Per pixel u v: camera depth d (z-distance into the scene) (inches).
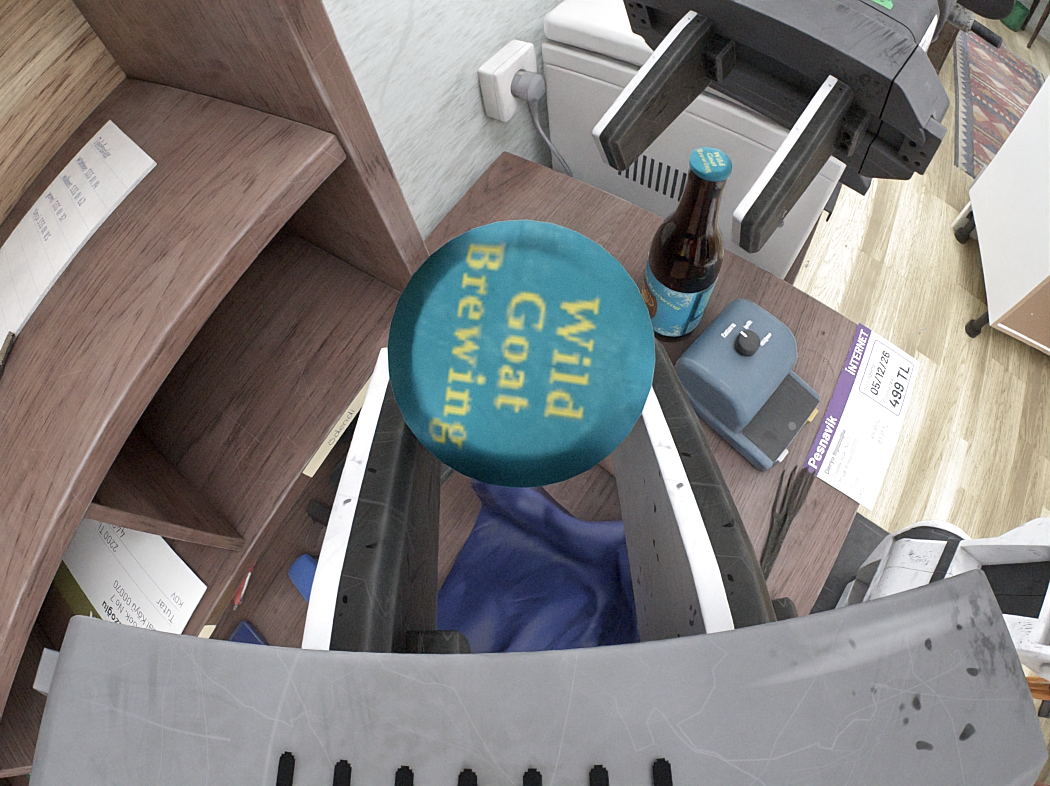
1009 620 13.95
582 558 18.56
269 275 12.87
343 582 2.12
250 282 12.88
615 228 25.63
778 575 19.43
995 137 61.57
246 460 11.19
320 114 6.73
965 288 53.17
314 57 5.70
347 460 2.74
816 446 20.89
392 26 17.07
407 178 23.59
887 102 4.54
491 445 2.56
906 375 21.35
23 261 7.33
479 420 2.56
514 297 2.51
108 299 6.58
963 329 51.43
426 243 26.52
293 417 11.41
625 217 25.81
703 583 2.06
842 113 4.96
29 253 7.37
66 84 8.01
